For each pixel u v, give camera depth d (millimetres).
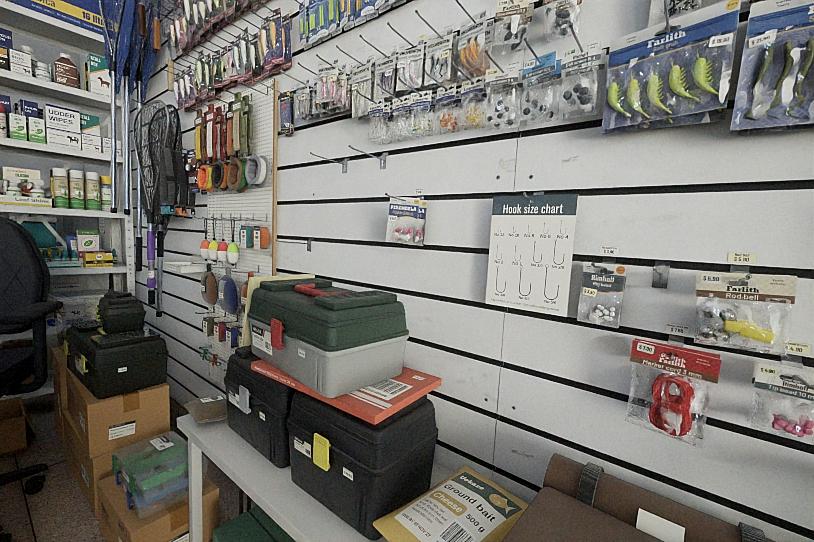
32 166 2756
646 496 505
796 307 456
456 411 785
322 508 672
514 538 450
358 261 954
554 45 621
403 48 776
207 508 1159
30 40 2683
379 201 913
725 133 490
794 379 459
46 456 1559
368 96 857
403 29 822
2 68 1665
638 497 505
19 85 1833
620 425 587
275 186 1170
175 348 1824
